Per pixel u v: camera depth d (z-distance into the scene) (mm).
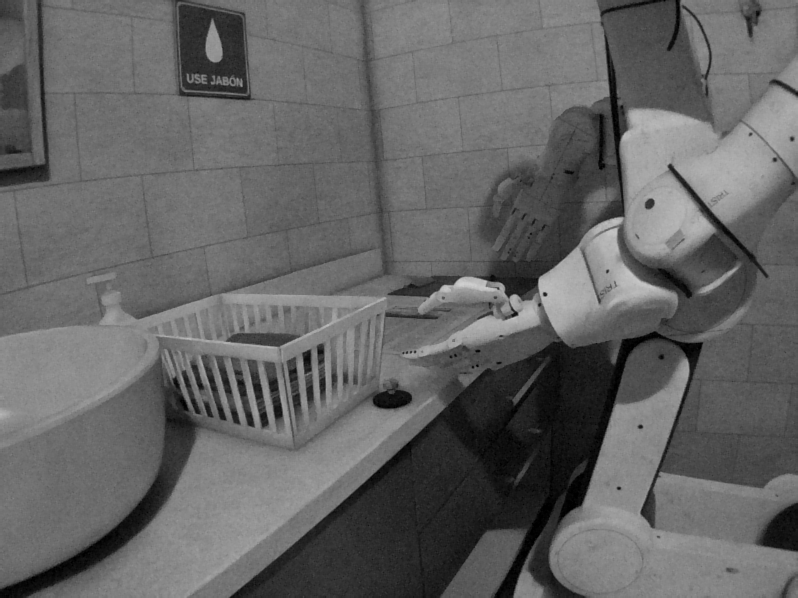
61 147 728
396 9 1394
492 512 932
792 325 1070
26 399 556
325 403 649
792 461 1120
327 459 517
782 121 337
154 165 895
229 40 1017
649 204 423
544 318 504
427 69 1396
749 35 971
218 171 1031
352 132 1432
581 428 1413
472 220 1439
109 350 555
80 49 732
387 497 600
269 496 454
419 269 1556
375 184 1542
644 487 655
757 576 571
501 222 1399
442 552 745
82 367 569
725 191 369
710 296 541
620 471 666
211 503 444
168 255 936
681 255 391
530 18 1223
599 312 456
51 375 568
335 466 502
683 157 521
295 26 1201
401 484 628
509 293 1157
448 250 1496
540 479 1430
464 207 1442
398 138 1490
